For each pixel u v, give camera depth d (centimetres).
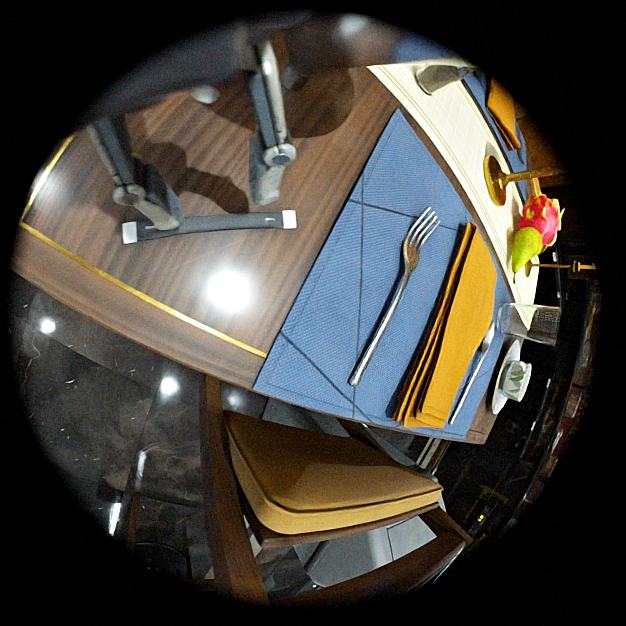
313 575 41.2
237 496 18.9
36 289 52.5
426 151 21.3
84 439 64.1
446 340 23.0
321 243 17.2
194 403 85.1
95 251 10.6
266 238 15.3
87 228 10.1
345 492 21.2
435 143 22.2
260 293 15.6
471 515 126.8
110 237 10.9
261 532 14.8
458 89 24.8
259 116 5.2
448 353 23.6
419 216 21.5
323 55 8.7
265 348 16.3
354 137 17.3
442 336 23.8
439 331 23.2
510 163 35.4
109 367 68.8
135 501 70.0
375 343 19.6
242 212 14.3
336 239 17.3
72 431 61.6
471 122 26.7
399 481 28.2
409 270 20.3
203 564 92.8
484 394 37.8
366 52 7.2
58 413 58.8
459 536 23.6
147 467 77.3
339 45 7.3
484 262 26.4
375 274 19.6
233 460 23.5
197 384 85.0
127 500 72.7
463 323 25.5
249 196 14.4
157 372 77.5
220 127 12.7
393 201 19.6
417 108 20.4
